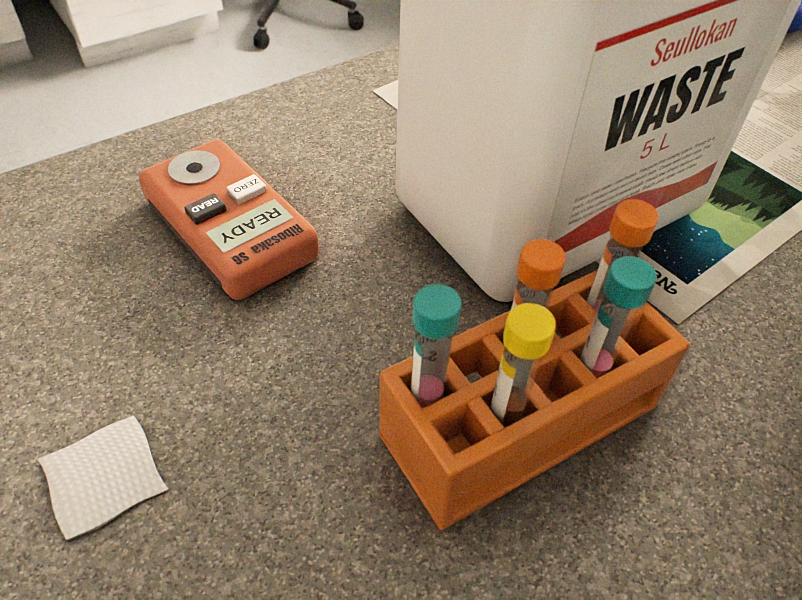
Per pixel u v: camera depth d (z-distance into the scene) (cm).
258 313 43.5
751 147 55.3
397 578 33.4
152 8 214.6
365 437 38.2
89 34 209.2
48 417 38.5
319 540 34.5
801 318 44.3
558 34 29.8
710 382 41.0
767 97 59.8
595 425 38.3
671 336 35.5
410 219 49.2
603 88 33.2
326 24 242.7
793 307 44.9
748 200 51.2
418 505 35.7
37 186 50.5
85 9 204.0
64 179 51.1
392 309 44.0
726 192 51.7
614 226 32.9
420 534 34.8
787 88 60.7
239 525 34.9
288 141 54.5
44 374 40.3
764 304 45.0
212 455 37.3
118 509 35.0
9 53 219.9
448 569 33.7
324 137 54.9
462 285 45.4
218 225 44.4
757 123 57.3
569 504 36.0
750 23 36.4
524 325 28.1
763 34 37.8
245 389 39.9
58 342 41.7
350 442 37.9
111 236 47.5
